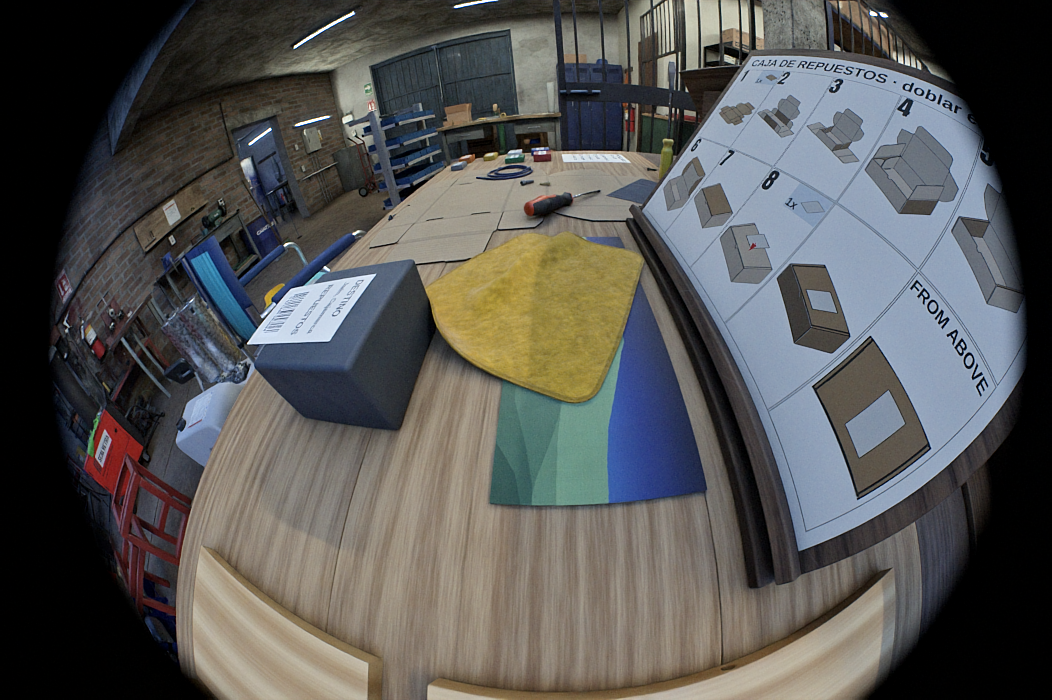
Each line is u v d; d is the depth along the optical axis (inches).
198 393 46.78
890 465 2.16
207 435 25.47
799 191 5.60
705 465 6.14
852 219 3.91
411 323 8.55
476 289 11.81
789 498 4.08
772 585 3.51
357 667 2.43
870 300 3.43
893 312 2.82
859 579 2.32
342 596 4.04
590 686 2.78
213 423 26.01
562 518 5.71
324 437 7.34
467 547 5.29
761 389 5.90
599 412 7.52
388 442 7.27
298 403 6.98
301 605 3.52
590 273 12.09
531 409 7.76
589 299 10.83
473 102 176.21
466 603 4.33
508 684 2.91
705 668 2.54
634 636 3.55
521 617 4.11
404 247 16.02
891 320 2.86
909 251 2.36
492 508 5.96
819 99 4.23
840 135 3.83
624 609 4.05
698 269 9.50
